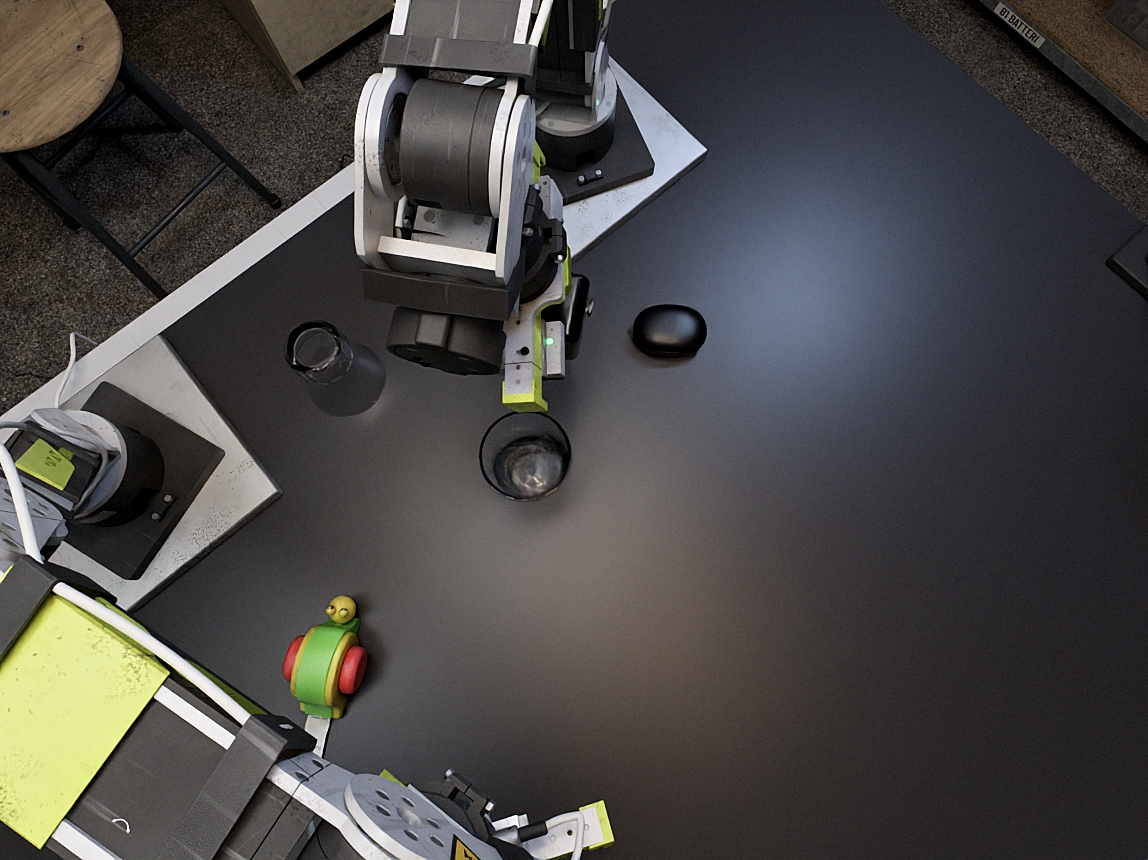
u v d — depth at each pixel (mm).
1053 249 776
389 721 665
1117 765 650
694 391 740
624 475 719
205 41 1718
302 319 764
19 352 1527
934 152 807
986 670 671
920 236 781
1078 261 772
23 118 1109
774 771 651
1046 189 794
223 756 263
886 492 713
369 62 1699
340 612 648
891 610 685
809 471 719
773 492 714
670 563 698
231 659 680
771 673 672
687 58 840
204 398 726
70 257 1581
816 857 634
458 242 382
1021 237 780
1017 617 683
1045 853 633
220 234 1591
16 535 308
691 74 835
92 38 1144
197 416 721
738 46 844
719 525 706
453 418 736
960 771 650
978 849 634
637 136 779
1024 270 770
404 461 725
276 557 703
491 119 311
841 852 635
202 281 779
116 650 272
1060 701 664
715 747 657
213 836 257
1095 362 744
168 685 272
